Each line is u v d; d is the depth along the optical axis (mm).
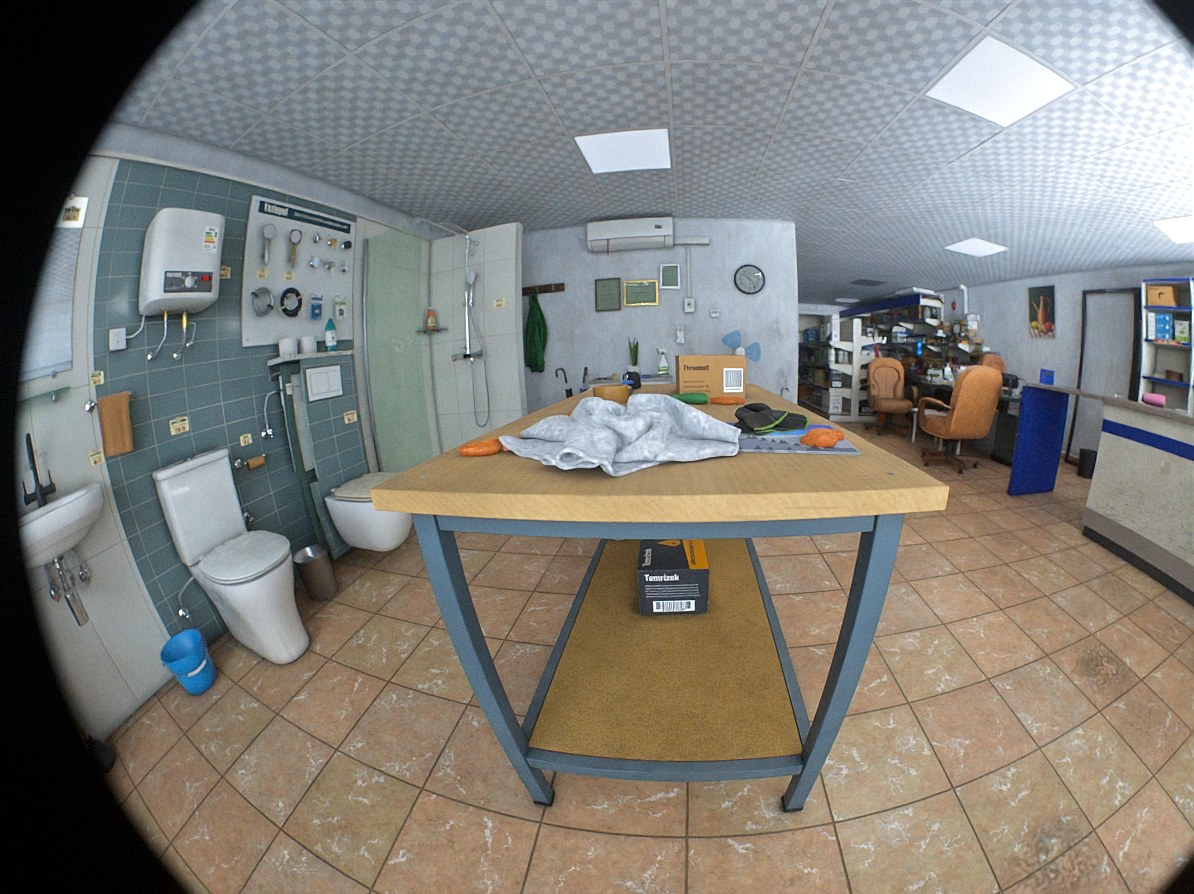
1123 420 1244
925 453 3470
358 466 1779
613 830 587
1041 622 1030
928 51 749
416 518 437
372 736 699
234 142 582
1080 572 1245
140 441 487
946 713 797
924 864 385
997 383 2616
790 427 674
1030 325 3620
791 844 529
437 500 391
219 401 916
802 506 380
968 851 369
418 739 745
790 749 605
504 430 740
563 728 668
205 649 587
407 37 618
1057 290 3006
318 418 1458
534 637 1275
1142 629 718
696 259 3444
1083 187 1166
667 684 812
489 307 2656
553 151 1868
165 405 612
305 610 1156
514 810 604
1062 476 2654
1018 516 1989
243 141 623
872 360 4854
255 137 659
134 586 381
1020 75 631
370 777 567
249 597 702
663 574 1046
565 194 2588
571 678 820
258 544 853
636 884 452
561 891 415
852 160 1908
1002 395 2967
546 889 414
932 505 377
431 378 2783
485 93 1147
